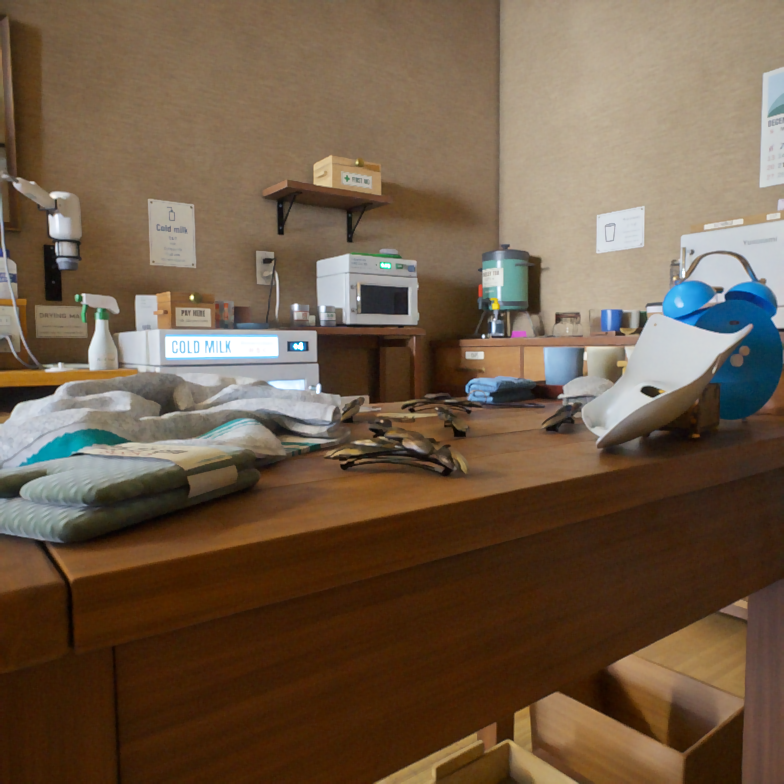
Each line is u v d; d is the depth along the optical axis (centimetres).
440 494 34.7
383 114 259.9
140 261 206.7
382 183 261.4
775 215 172.5
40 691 24.1
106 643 23.1
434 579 36.4
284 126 234.3
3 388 185.9
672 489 45.3
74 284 195.6
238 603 26.0
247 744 30.0
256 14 225.7
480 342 252.5
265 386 57.3
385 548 30.4
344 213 251.4
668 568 51.3
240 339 174.5
